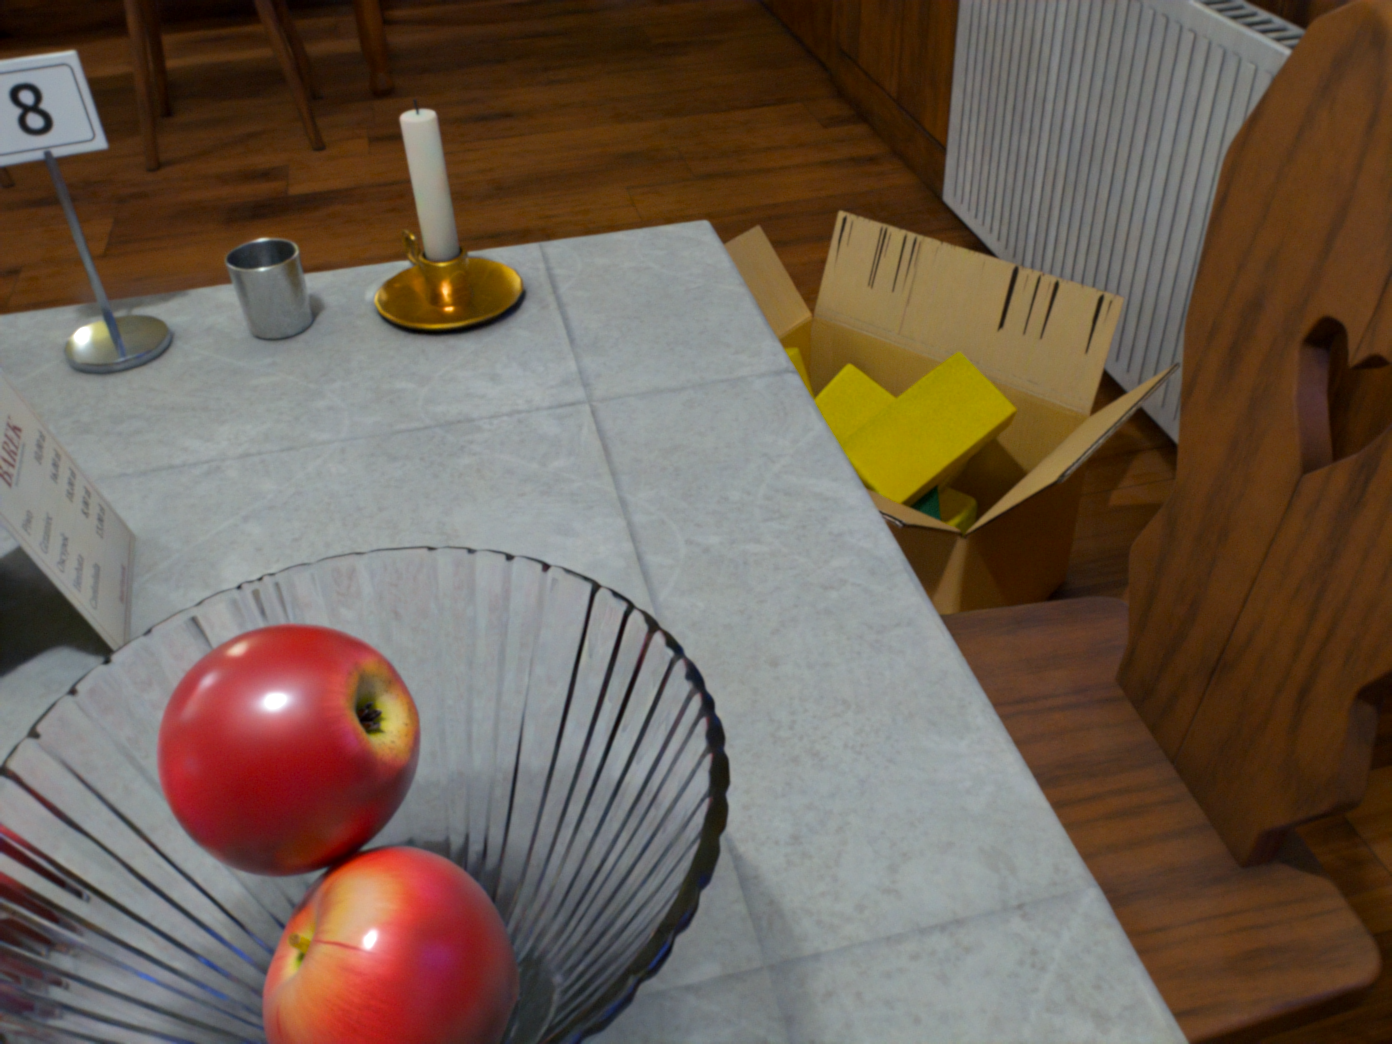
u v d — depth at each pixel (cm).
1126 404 141.9
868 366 177.2
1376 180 66.3
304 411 73.4
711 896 46.4
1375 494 67.8
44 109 70.5
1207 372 81.5
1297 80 71.7
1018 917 45.2
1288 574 75.0
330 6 404.2
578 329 80.0
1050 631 99.2
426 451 69.8
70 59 69.6
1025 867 46.9
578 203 277.9
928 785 50.1
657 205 275.7
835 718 53.1
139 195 289.4
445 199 78.5
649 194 280.5
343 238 267.8
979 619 100.6
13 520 52.2
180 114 330.5
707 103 324.1
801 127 308.9
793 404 72.3
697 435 70.1
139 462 69.9
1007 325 161.2
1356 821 140.3
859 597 59.1
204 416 73.4
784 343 176.3
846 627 57.5
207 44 377.1
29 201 288.8
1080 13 182.6
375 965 33.8
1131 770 87.9
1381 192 66.1
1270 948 76.7
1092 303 153.7
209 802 34.6
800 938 44.9
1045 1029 41.9
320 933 34.6
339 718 35.2
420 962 34.2
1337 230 69.4
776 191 279.5
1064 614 100.7
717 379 74.7
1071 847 47.7
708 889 46.6
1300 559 73.9
